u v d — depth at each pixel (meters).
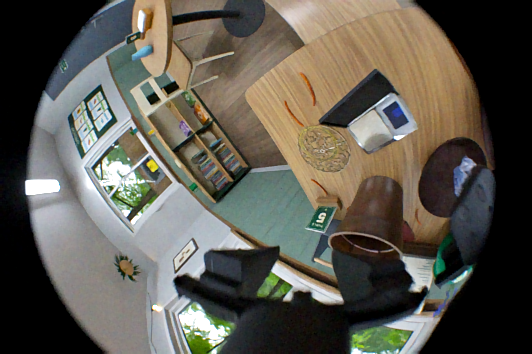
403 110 0.130
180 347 0.392
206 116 1.845
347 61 0.148
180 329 0.587
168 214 1.790
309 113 0.270
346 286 0.074
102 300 0.342
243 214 1.374
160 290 1.004
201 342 3.393
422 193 0.152
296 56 0.192
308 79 0.216
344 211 0.409
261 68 0.961
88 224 0.876
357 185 0.310
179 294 0.072
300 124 0.300
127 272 0.891
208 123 1.855
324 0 0.163
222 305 0.064
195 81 1.557
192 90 1.698
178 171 1.893
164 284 1.068
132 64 1.218
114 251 1.121
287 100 0.280
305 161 0.380
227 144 2.113
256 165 2.157
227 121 1.809
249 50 0.870
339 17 0.196
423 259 0.195
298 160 0.395
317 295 0.501
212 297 0.070
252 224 1.165
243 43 0.836
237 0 0.473
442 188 0.125
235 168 2.263
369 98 0.146
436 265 0.108
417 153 0.153
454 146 0.074
